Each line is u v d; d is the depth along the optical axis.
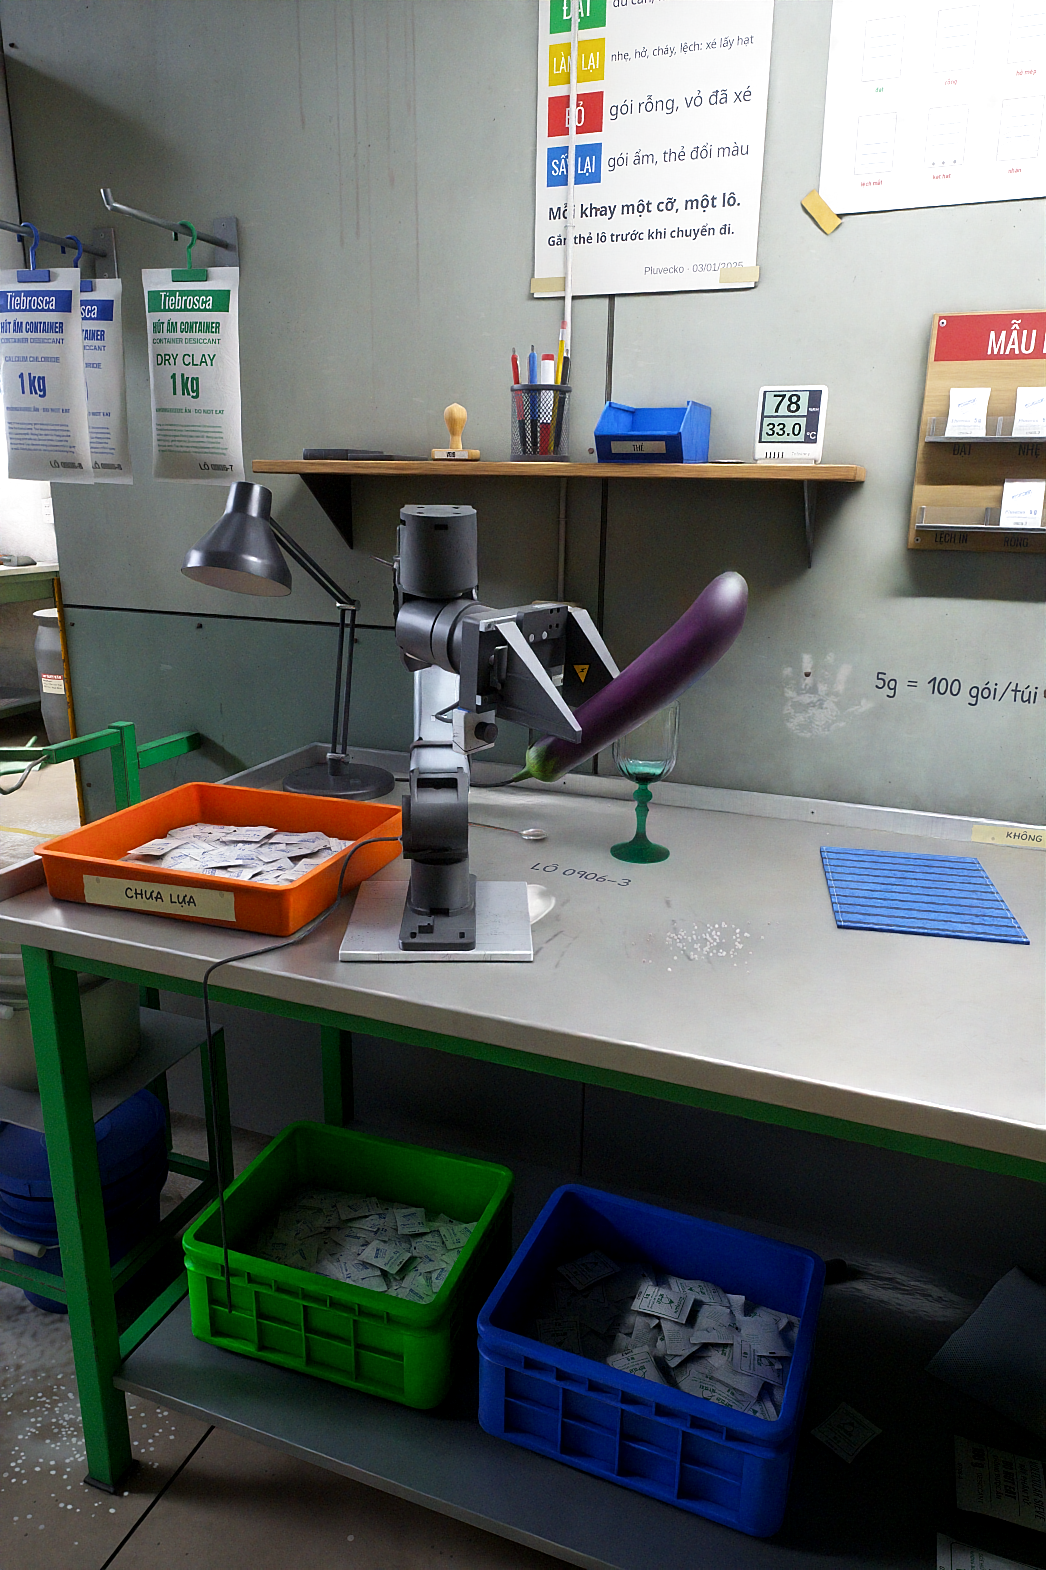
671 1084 0.922
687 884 1.242
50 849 1.169
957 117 1.219
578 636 0.810
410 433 1.561
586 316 1.427
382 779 1.591
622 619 1.517
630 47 1.321
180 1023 1.746
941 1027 0.922
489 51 1.385
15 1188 1.565
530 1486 1.200
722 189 1.324
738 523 1.425
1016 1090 0.827
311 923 1.117
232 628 1.762
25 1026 1.506
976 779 1.399
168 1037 1.701
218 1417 1.285
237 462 1.558
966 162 1.227
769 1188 1.668
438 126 1.433
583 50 1.341
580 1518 1.164
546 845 1.368
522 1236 1.597
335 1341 1.303
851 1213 1.628
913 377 1.304
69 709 1.930
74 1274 1.283
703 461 1.387
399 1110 1.899
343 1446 1.246
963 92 1.211
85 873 1.138
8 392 1.587
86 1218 1.263
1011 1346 1.402
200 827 1.382
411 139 1.450
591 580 1.519
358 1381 1.307
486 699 0.785
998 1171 0.835
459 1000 0.956
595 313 1.421
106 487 1.781
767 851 1.358
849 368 1.328
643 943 1.081
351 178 1.494
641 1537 1.144
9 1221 1.618
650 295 1.390
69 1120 1.217
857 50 1.237
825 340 1.329
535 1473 1.216
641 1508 1.176
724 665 1.481
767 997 0.971
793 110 1.277
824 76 1.257
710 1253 1.395
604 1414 1.186
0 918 1.125
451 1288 1.277
